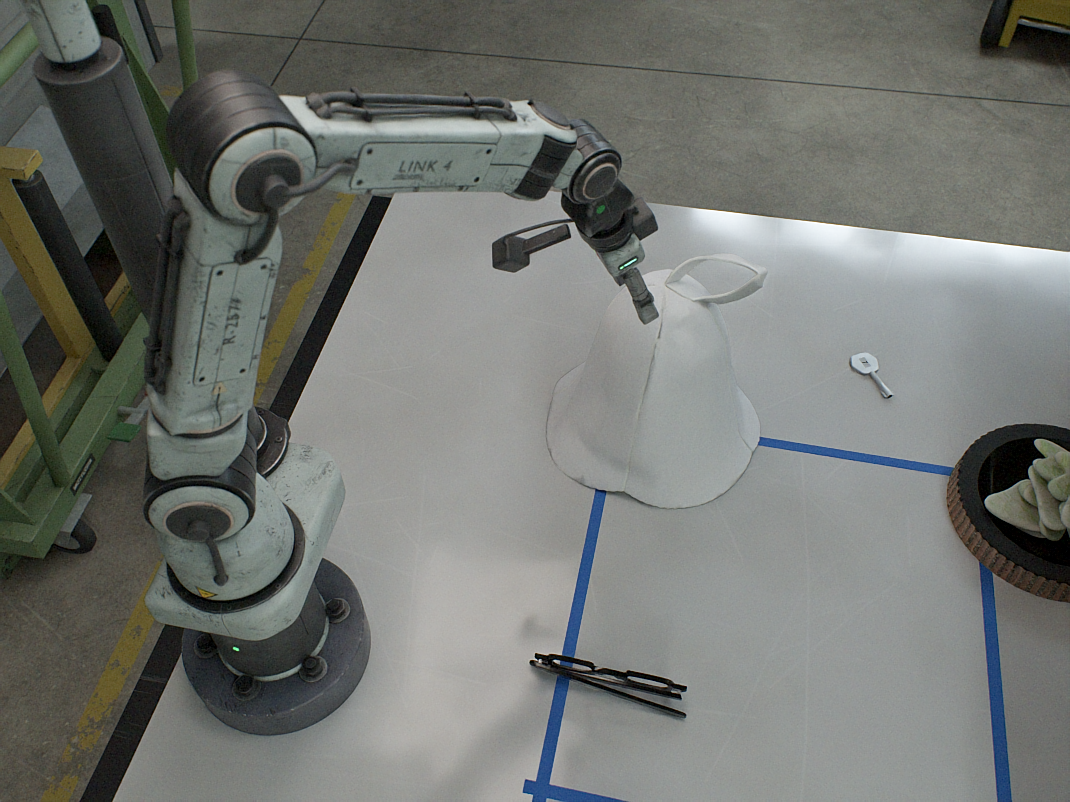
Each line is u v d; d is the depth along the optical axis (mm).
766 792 883
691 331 969
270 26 3396
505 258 817
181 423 660
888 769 893
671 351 965
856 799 877
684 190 2795
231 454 699
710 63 3186
